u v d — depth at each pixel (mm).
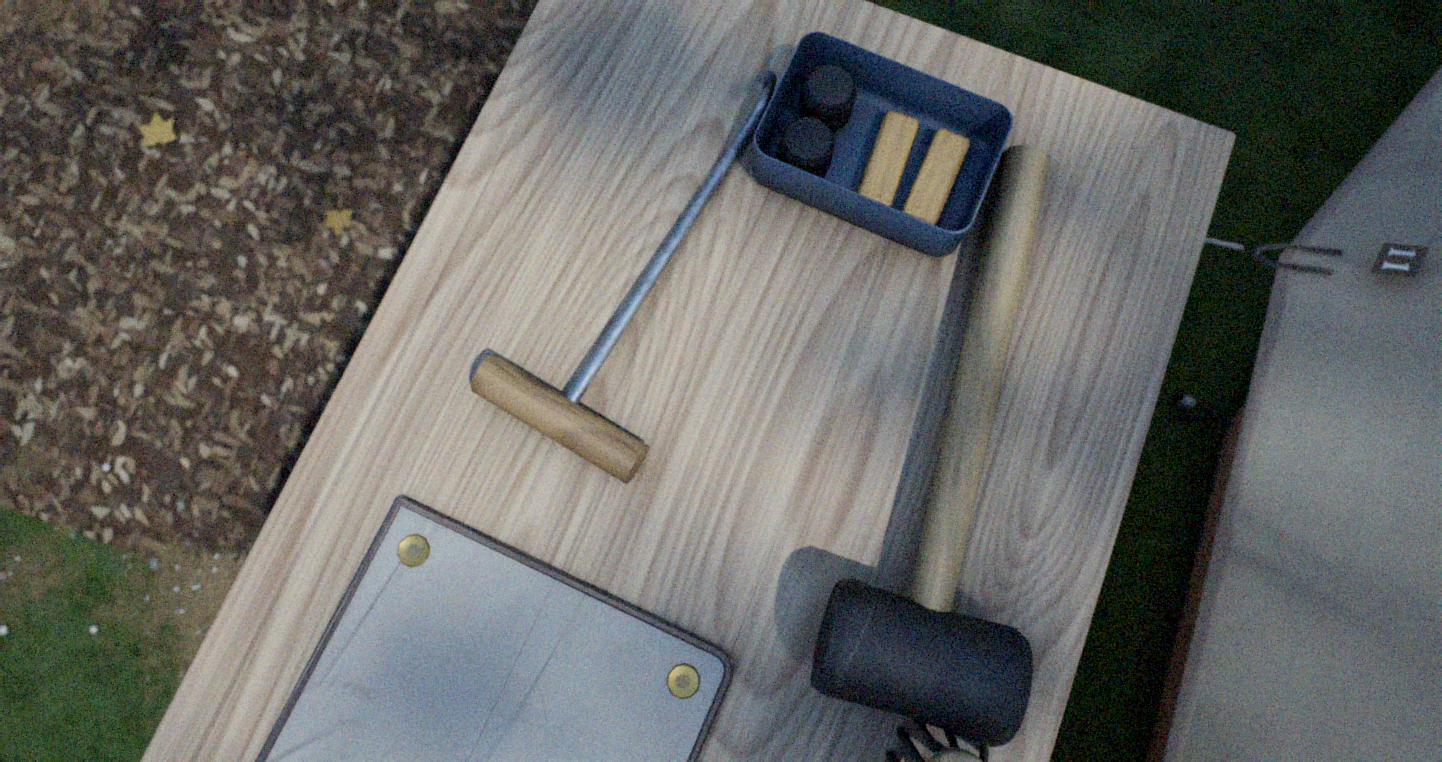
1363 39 1406
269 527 467
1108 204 511
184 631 1186
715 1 542
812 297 498
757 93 528
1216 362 1280
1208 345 1286
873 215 483
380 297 1300
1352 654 713
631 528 467
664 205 511
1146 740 1160
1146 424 481
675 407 483
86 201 1334
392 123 1366
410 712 442
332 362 1276
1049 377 487
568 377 486
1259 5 1420
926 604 422
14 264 1310
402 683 445
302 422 1256
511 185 513
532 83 529
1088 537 467
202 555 1210
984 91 528
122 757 1152
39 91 1378
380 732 439
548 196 512
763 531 467
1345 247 841
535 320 494
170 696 1170
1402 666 690
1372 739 683
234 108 1372
